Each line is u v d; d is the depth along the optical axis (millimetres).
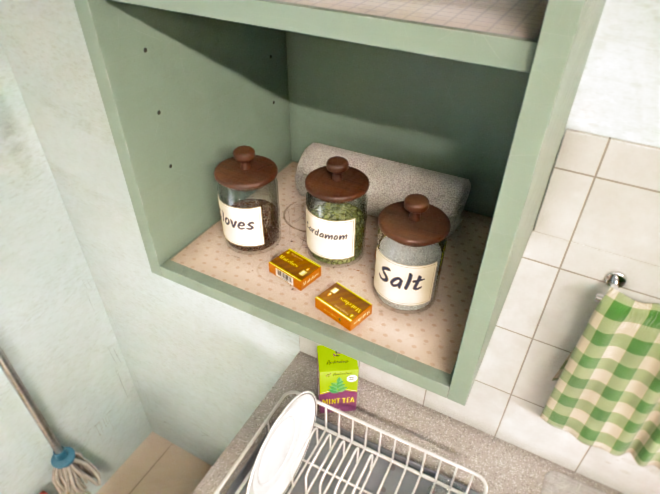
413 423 1013
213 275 592
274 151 758
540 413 895
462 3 356
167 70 523
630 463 859
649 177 593
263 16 364
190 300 1279
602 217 646
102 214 1251
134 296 1415
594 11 370
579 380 730
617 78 560
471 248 639
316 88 715
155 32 494
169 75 527
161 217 582
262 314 557
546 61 281
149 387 1743
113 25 451
